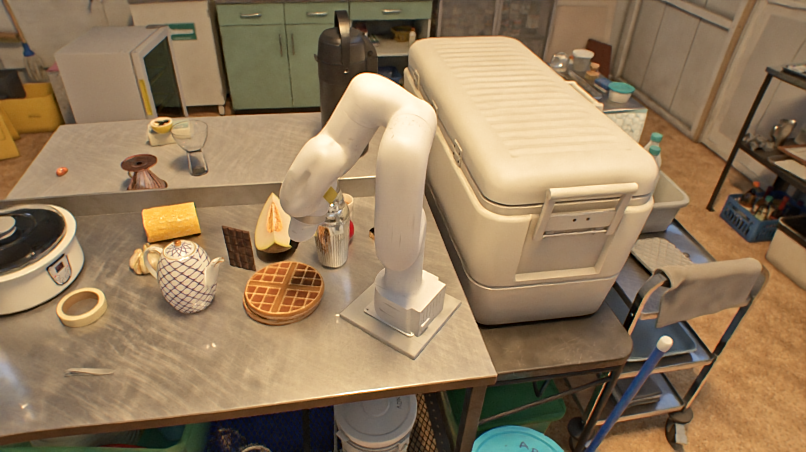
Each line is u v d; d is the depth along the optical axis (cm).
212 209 144.6
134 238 133.3
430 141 80.8
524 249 120.4
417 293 107.2
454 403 161.4
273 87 381.6
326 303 116.5
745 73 341.7
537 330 138.0
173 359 103.0
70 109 362.3
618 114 176.7
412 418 127.6
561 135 121.3
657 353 114.9
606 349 133.5
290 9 351.0
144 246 124.5
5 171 326.6
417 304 104.8
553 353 131.9
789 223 267.9
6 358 101.3
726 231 296.5
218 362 102.7
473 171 119.1
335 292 119.4
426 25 380.4
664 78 420.5
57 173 155.1
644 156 115.4
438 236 137.7
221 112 393.9
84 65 261.1
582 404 181.7
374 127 86.6
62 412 92.3
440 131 145.4
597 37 456.9
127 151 169.4
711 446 187.3
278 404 96.0
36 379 97.7
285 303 111.0
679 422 182.0
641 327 176.1
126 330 108.6
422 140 77.8
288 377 100.3
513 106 134.1
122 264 125.1
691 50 386.5
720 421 195.8
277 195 146.6
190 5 341.4
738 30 335.4
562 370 130.0
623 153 115.1
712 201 309.4
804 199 305.3
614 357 131.5
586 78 266.3
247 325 110.7
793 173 254.8
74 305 113.7
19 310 110.2
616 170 111.6
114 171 159.3
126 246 130.6
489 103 134.1
